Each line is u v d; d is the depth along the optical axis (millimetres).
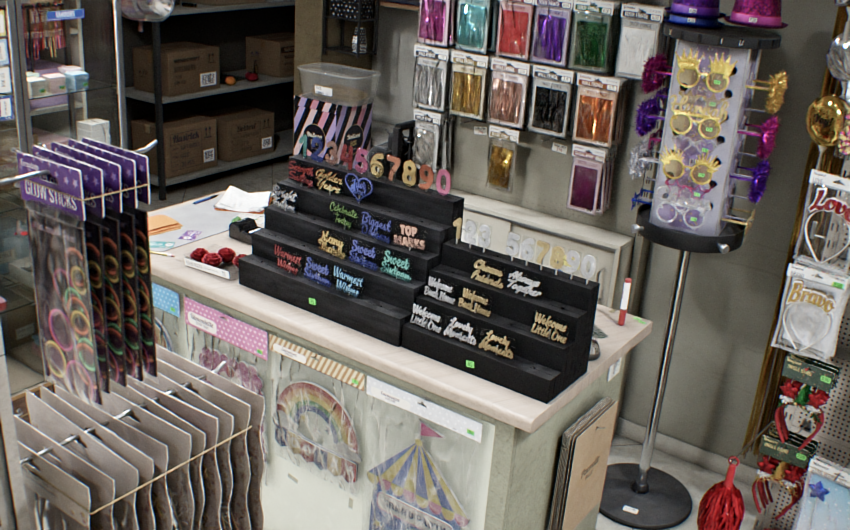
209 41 6545
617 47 3061
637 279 3288
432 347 2193
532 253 2146
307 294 2396
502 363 2078
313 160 2560
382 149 3685
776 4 2439
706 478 3338
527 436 2098
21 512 801
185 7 5796
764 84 2892
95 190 772
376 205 2425
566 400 2102
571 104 3158
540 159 3384
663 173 2701
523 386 2060
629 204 3216
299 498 2600
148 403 937
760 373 3173
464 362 2145
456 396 2076
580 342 2098
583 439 2271
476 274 2202
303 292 2403
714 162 2816
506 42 3191
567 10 3025
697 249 2667
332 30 4827
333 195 2484
